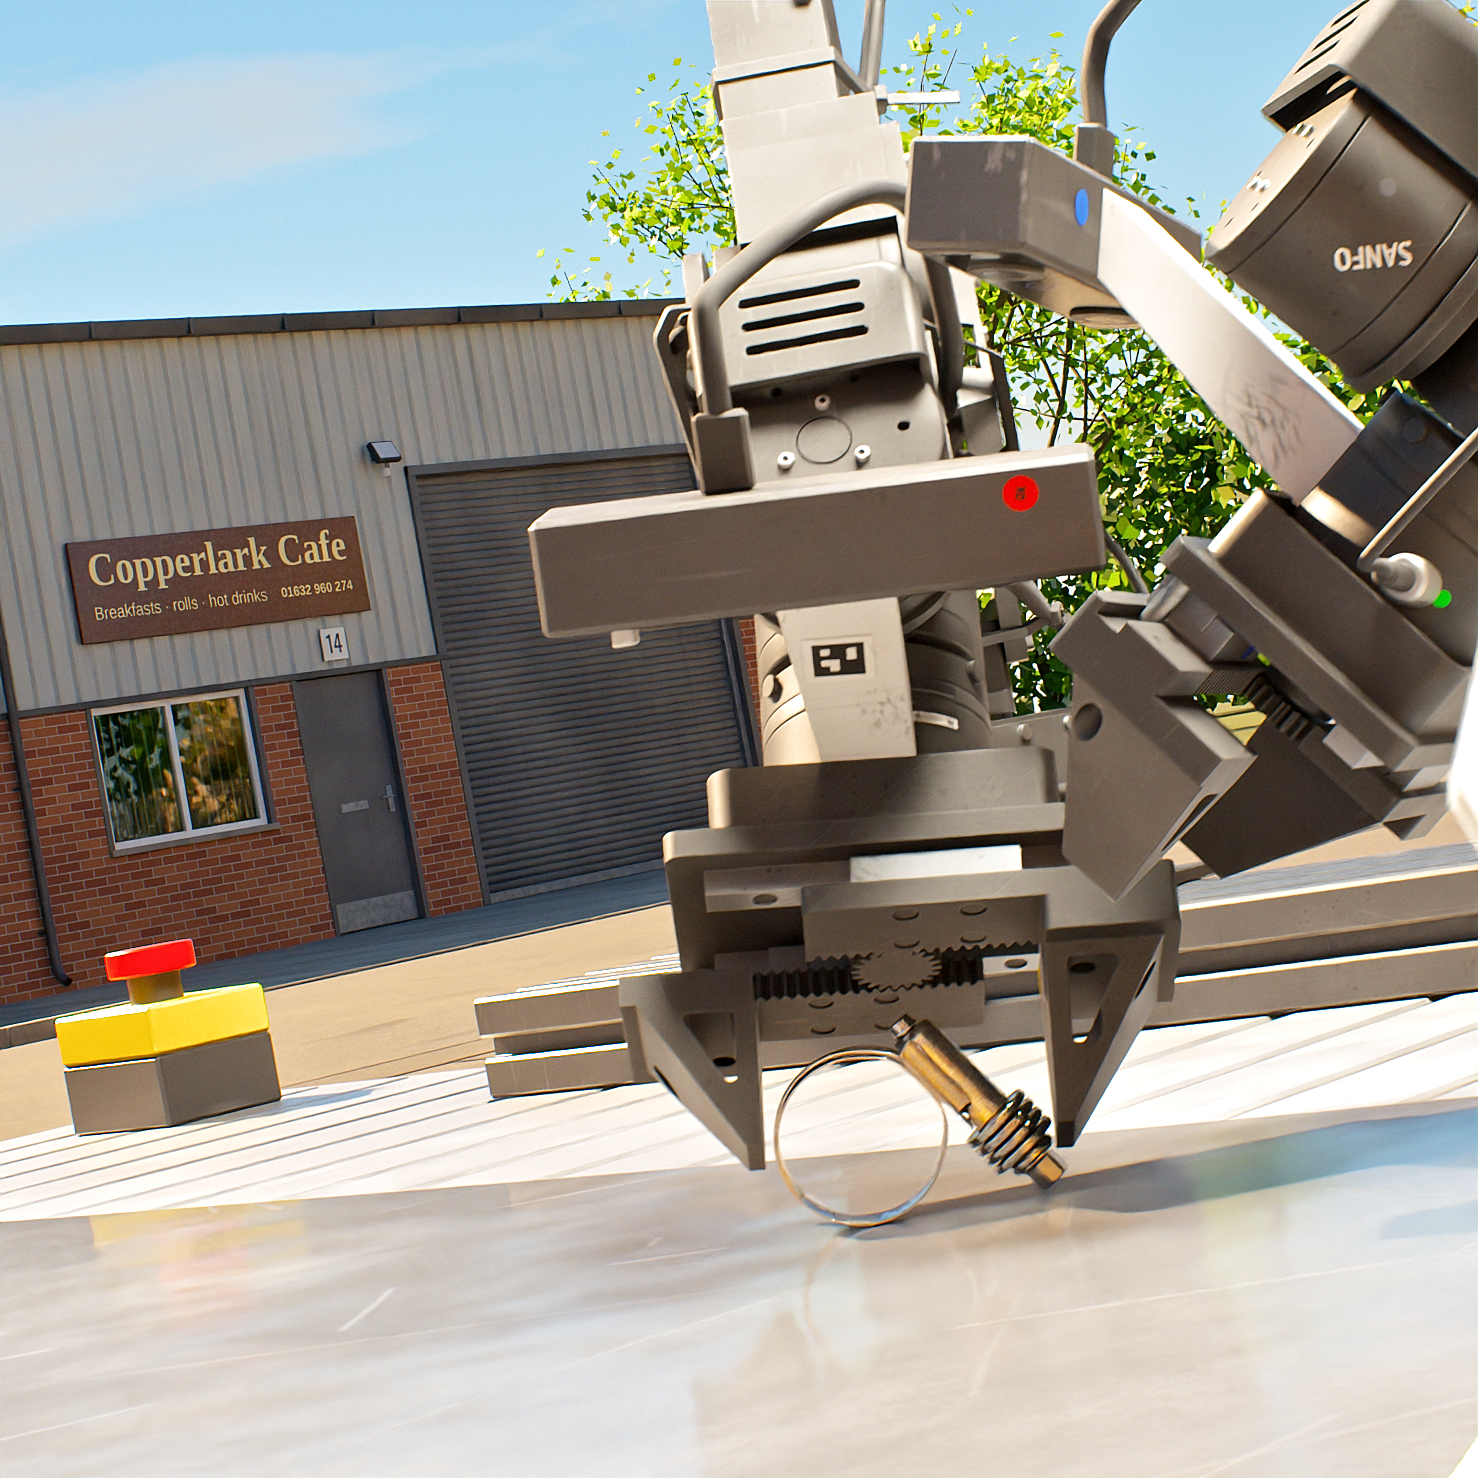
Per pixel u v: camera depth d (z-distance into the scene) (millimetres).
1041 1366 636
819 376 879
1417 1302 630
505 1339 782
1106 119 896
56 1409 790
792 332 877
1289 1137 883
